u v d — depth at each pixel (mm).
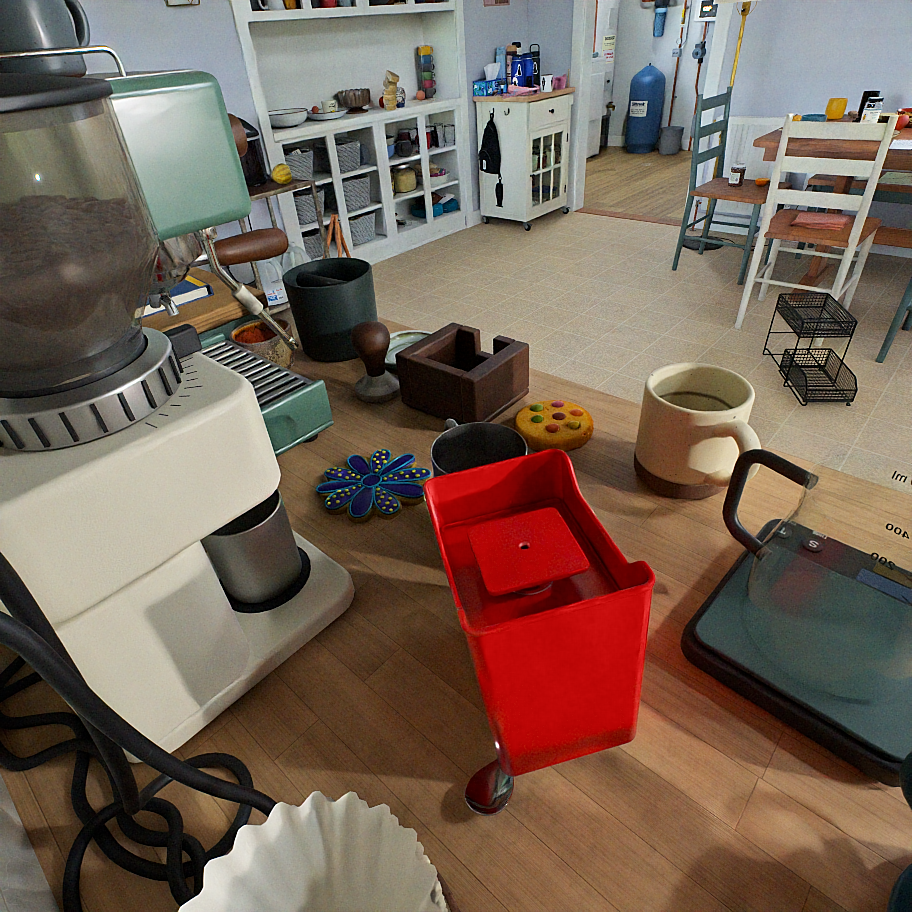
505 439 454
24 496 238
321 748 350
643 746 339
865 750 310
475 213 4459
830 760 325
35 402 252
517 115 3878
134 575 284
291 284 763
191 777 245
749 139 3510
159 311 761
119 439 266
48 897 289
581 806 315
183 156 417
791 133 2251
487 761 338
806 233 2449
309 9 2985
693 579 435
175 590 305
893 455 1934
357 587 451
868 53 3051
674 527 480
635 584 277
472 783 322
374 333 633
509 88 3872
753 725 344
